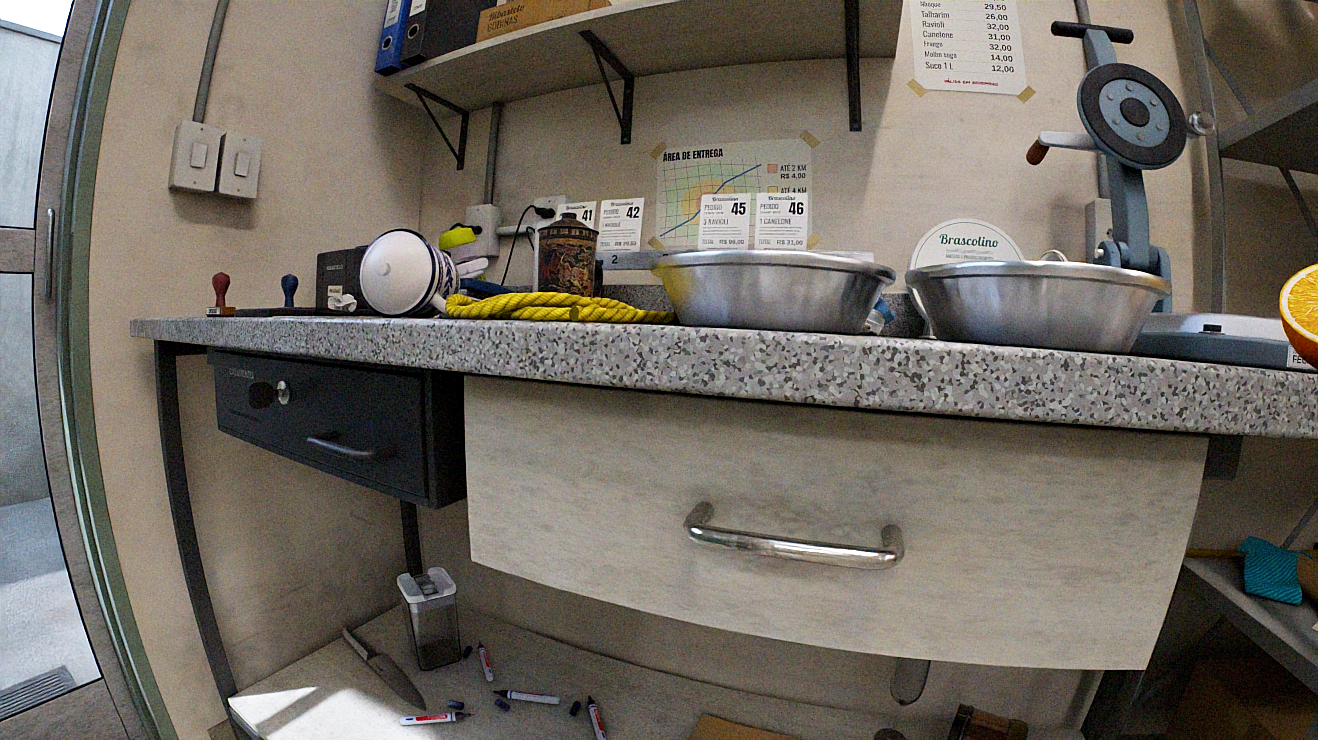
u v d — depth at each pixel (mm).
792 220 686
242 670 725
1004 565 202
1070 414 164
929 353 184
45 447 489
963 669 786
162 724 545
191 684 618
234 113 676
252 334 361
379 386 344
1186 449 165
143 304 579
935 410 186
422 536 1250
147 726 548
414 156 1123
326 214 913
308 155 846
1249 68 496
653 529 266
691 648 988
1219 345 237
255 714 609
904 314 719
